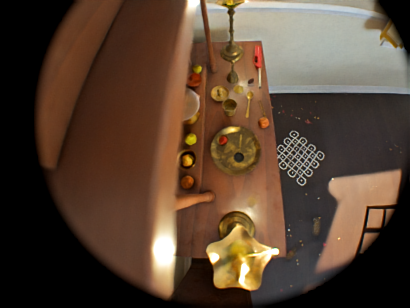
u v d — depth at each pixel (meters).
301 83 1.589
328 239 1.145
